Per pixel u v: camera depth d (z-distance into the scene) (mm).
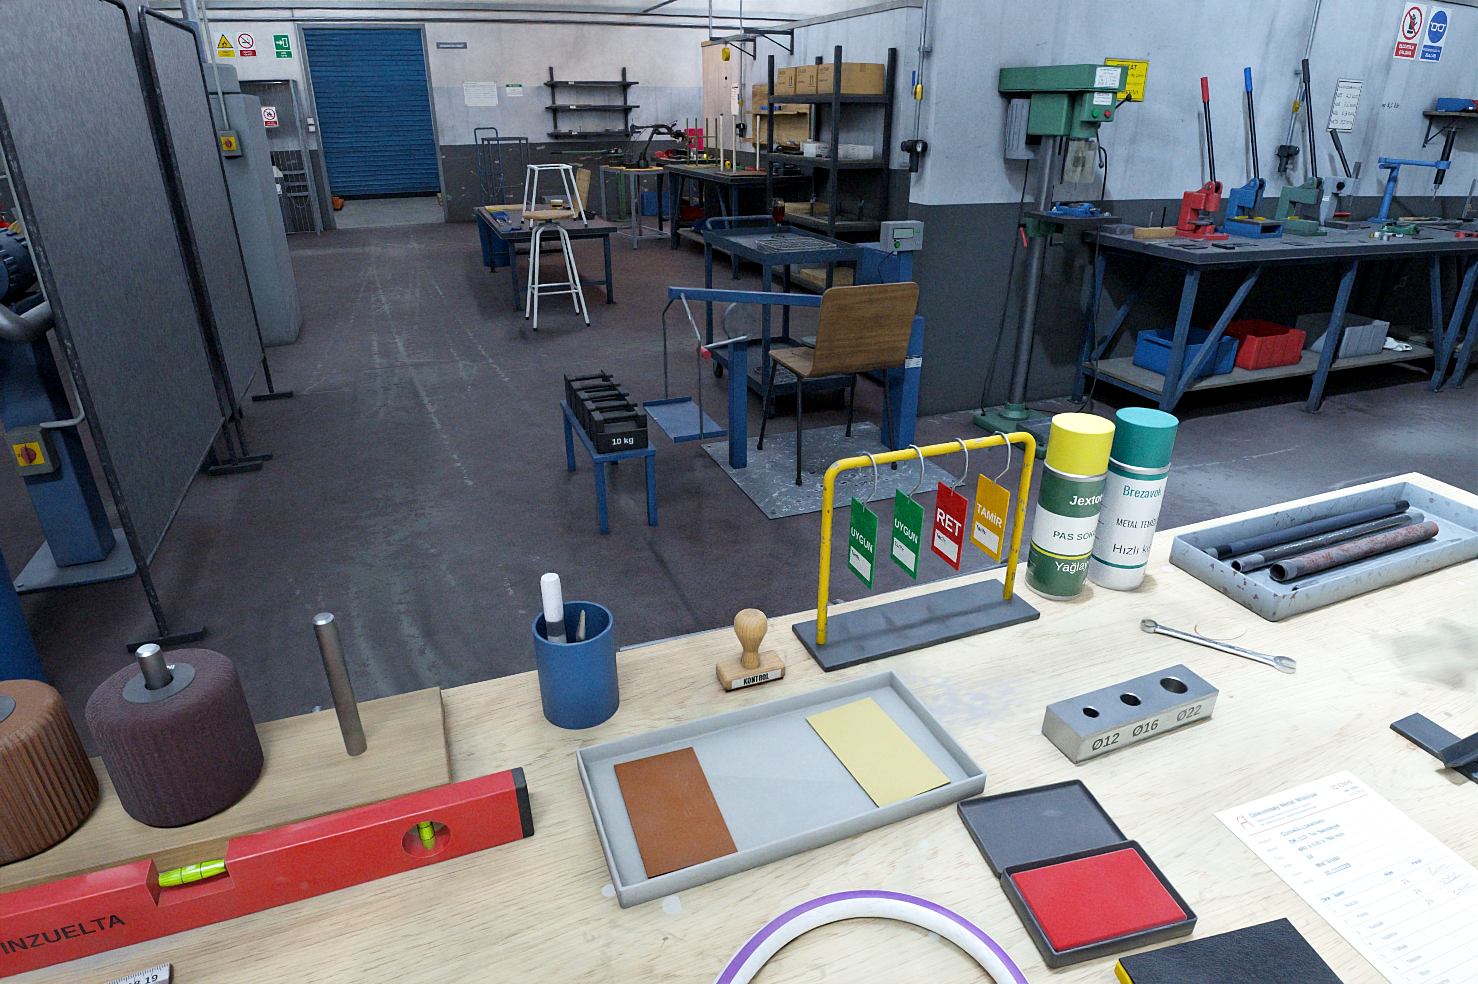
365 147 14192
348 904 566
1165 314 4439
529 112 11073
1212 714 749
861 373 4769
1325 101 4271
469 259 8436
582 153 11530
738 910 566
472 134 10926
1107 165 3922
